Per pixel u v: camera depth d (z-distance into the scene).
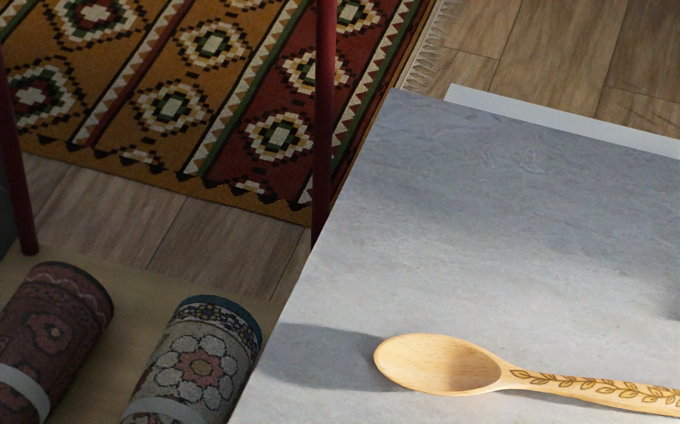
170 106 2.580
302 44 2.742
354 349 1.083
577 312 1.134
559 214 1.208
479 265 1.157
